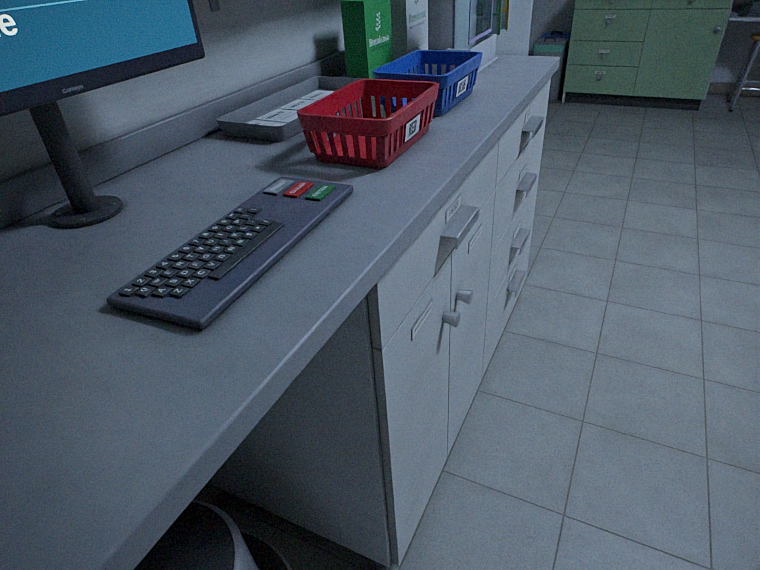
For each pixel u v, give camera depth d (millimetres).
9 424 432
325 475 1016
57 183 811
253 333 516
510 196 1389
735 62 4119
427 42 1638
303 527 1199
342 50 1492
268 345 499
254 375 465
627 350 1781
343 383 825
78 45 639
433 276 910
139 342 514
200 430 415
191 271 589
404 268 769
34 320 555
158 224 735
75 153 726
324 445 956
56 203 817
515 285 1652
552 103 4336
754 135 3448
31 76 597
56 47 616
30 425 430
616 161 3202
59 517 357
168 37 754
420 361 943
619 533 1248
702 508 1290
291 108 1199
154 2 721
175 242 687
